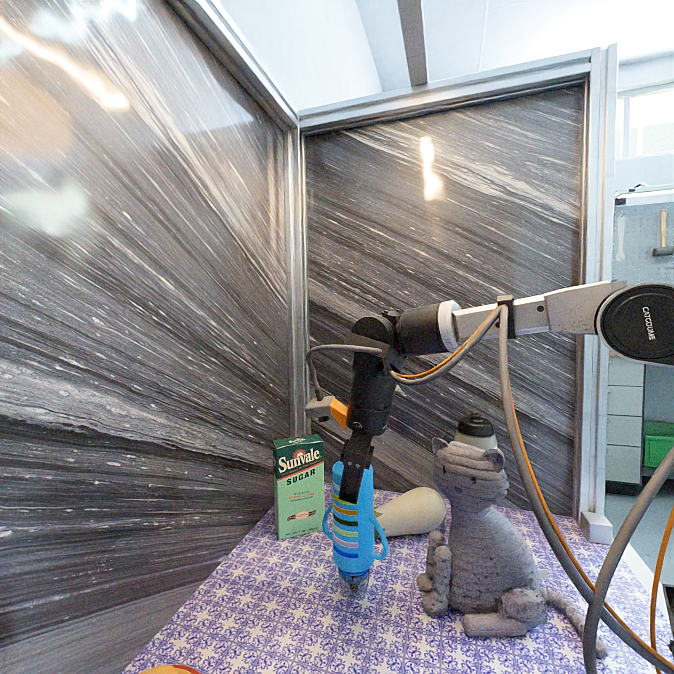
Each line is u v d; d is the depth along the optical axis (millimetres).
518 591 442
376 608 481
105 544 380
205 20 489
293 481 632
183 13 478
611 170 604
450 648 422
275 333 754
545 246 675
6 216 294
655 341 254
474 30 2097
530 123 671
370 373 418
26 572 308
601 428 631
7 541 295
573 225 659
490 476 439
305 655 416
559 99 654
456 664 403
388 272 771
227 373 590
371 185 771
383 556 469
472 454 460
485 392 725
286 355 806
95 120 367
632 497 2070
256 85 642
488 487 438
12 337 298
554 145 661
